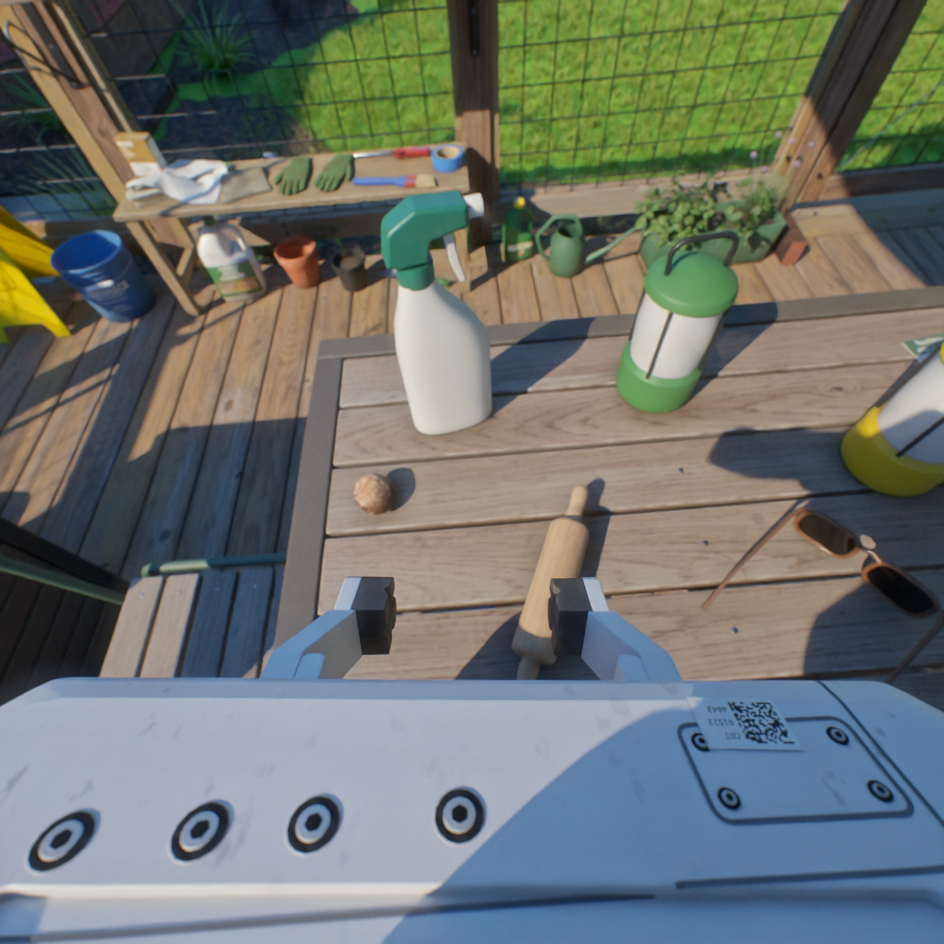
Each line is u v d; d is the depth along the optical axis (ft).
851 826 0.258
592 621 0.440
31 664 3.189
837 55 5.173
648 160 10.044
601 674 0.446
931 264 5.966
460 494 1.801
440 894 0.236
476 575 1.634
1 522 3.058
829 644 1.461
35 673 3.213
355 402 2.061
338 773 0.279
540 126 10.872
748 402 1.956
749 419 1.912
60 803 0.265
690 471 1.802
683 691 0.332
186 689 0.330
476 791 0.271
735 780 0.278
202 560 2.796
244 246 5.849
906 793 0.273
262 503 4.671
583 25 14.183
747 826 0.257
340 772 0.280
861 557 1.597
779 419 1.904
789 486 1.748
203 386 5.525
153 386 5.564
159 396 5.478
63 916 0.229
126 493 4.810
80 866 0.239
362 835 0.251
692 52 12.697
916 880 0.237
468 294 6.123
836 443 1.833
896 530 1.640
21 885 0.232
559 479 1.813
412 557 1.680
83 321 6.227
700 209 5.563
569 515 1.629
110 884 0.233
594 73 12.065
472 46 4.836
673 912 0.231
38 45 4.656
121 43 12.800
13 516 4.733
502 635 1.526
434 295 1.440
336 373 2.151
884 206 6.626
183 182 5.109
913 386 1.504
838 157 5.993
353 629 0.446
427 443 1.930
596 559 1.642
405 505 1.788
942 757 0.289
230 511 4.641
